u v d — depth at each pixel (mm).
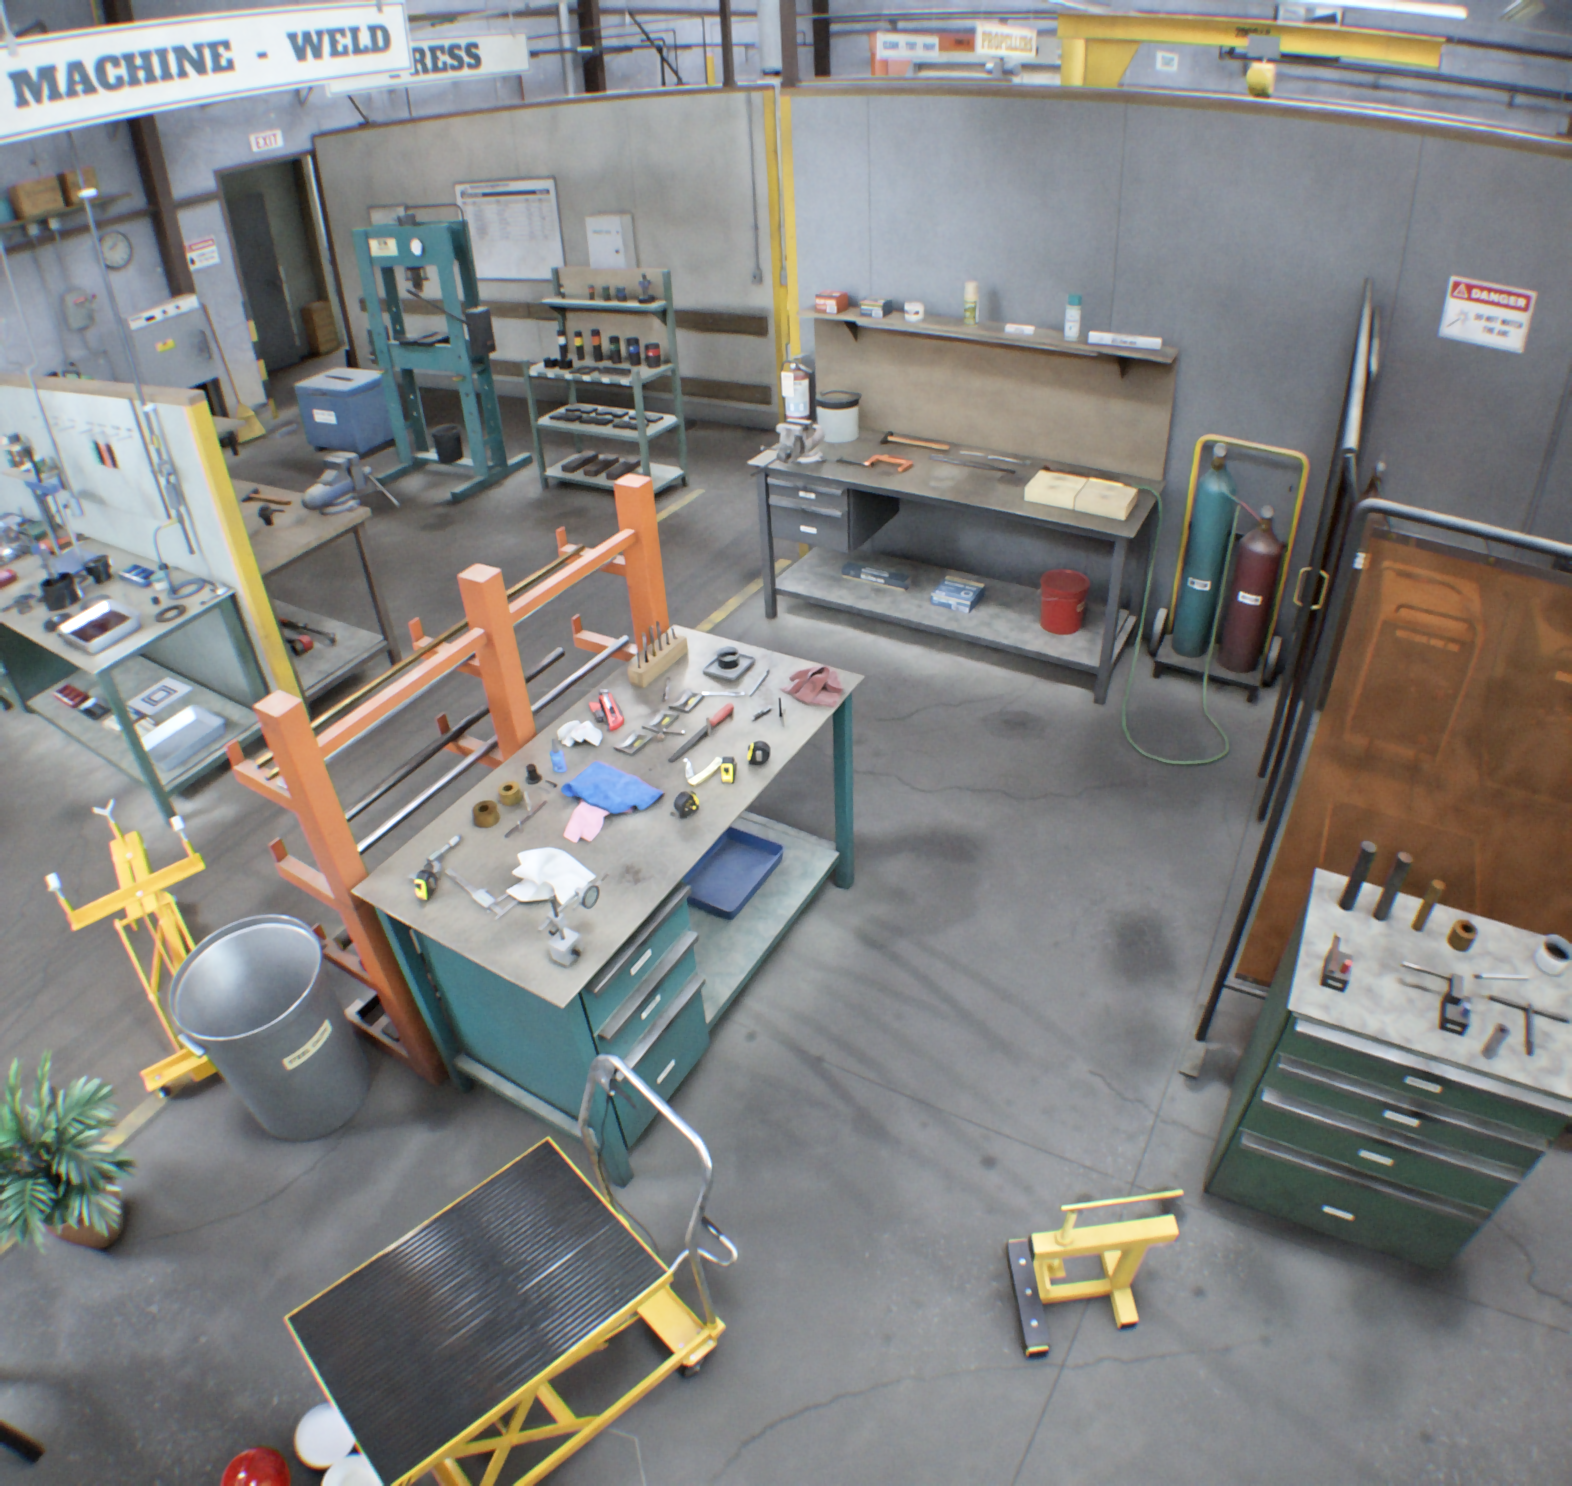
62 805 4235
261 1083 2622
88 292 7103
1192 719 4495
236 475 7845
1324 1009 2065
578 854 2592
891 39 7639
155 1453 2017
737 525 6352
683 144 6814
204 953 2768
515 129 7404
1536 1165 2542
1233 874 3670
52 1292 2345
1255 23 6264
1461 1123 1948
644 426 6312
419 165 8063
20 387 4349
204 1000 2761
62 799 4274
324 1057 2736
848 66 15420
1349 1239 2366
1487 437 3702
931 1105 2939
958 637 4858
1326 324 3827
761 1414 2197
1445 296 3513
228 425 3856
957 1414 2176
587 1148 2260
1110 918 3530
